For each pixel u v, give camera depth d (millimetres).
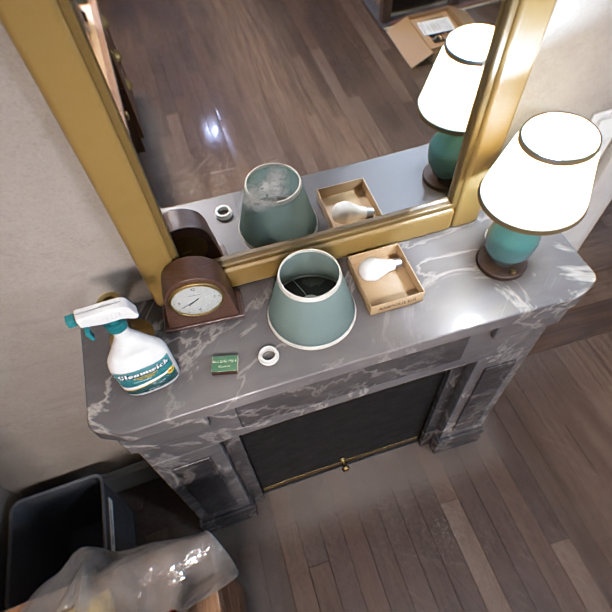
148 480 1988
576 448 2029
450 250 1228
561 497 1934
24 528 1645
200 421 1127
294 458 1771
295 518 1907
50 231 949
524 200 946
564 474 1977
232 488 1617
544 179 910
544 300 1144
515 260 1116
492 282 1174
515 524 1887
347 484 1965
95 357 1094
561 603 1763
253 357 1083
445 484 1960
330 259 1074
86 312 831
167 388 1050
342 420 1606
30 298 1066
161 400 1036
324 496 1944
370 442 1897
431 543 1855
